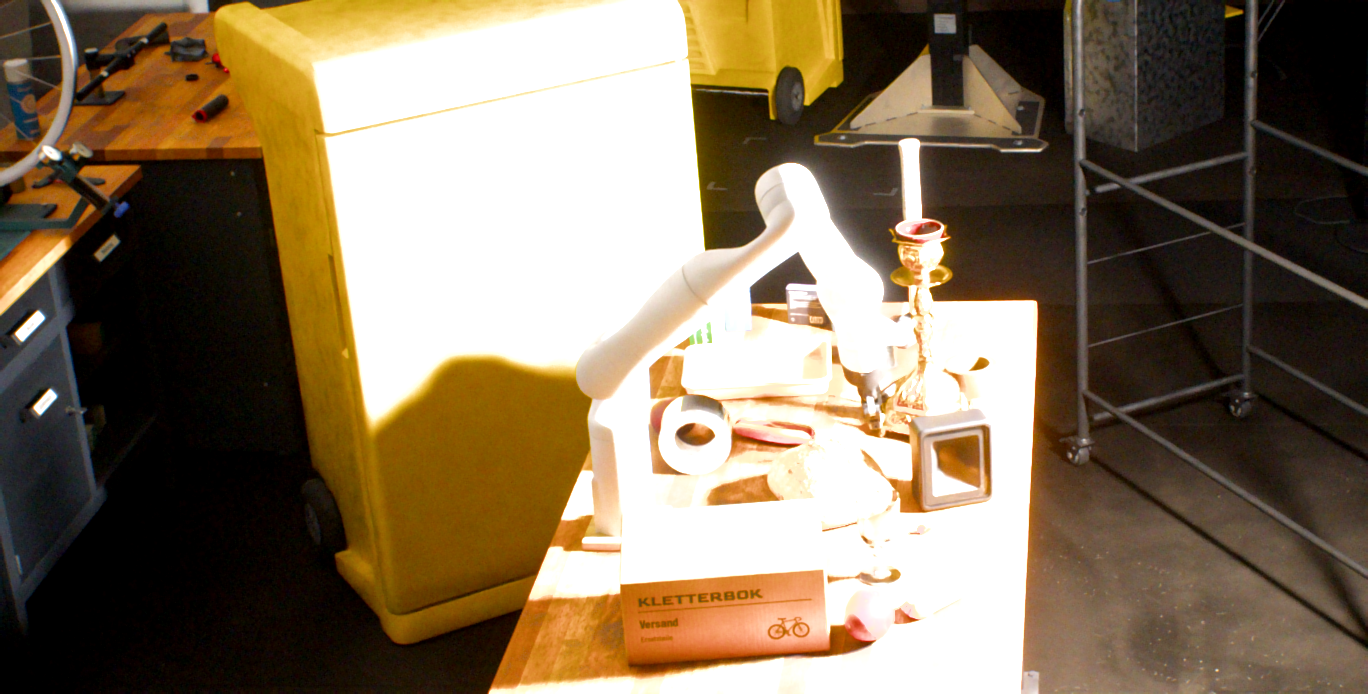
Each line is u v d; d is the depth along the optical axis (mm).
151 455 6066
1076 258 5714
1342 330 6618
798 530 3639
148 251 6027
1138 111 7961
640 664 3574
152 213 5985
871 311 3909
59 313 5392
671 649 3568
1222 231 5160
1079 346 5799
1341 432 6049
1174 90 8059
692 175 5309
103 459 5742
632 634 3553
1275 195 7576
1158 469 5913
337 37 5023
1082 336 5787
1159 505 5743
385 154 4928
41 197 5606
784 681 3515
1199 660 5101
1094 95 8069
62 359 5408
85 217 5467
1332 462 5902
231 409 6182
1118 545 5574
